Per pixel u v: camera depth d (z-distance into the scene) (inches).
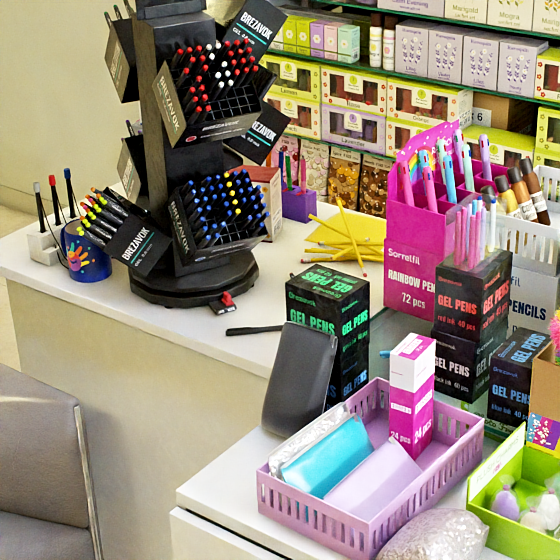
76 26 156.17
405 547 56.43
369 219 92.95
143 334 83.17
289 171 92.09
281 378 67.77
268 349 75.59
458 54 116.91
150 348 83.34
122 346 85.31
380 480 61.78
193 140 73.42
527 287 72.67
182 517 64.24
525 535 57.65
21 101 170.01
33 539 84.86
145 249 78.97
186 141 73.15
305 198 91.53
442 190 78.94
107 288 83.82
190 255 75.69
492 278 66.35
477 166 81.97
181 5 75.29
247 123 73.57
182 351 81.22
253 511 62.83
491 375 66.39
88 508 86.37
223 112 72.09
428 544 55.71
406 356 63.00
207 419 82.64
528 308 73.28
